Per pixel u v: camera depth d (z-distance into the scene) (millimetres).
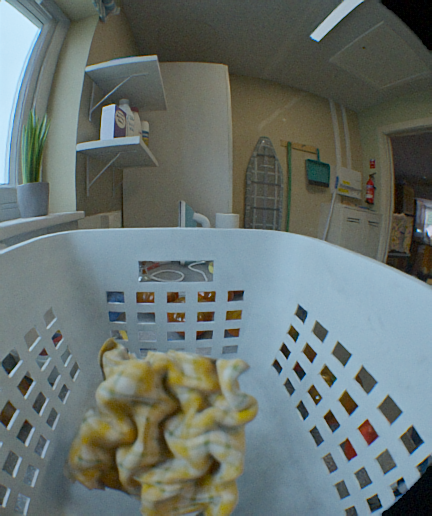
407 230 1731
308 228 1561
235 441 97
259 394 249
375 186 1221
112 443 100
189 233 261
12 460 99
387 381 75
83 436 95
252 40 733
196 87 821
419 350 55
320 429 122
